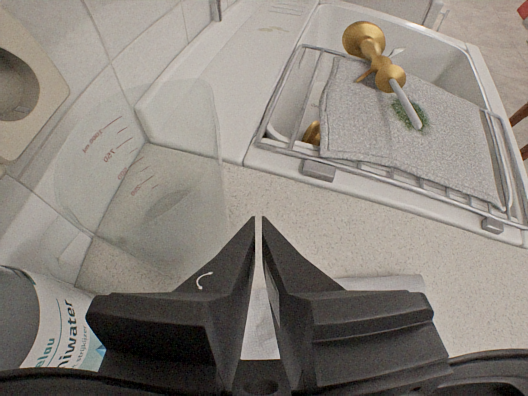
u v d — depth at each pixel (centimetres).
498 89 192.5
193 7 32.6
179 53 34.2
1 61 11.8
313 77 38.9
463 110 37.2
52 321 11.4
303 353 5.6
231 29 44.1
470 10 283.4
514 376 5.2
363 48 41.0
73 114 20.4
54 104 14.1
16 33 10.9
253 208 29.8
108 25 20.0
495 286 24.9
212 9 37.9
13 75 12.3
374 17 55.6
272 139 35.9
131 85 27.6
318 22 59.6
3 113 12.4
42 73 12.5
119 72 24.7
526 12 267.4
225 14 40.1
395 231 28.7
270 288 9.9
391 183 30.7
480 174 31.0
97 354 15.2
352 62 40.4
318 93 77.1
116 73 24.4
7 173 15.3
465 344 22.0
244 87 38.8
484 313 23.5
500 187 34.2
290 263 8.6
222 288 7.3
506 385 5.1
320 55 42.0
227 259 8.8
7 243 16.2
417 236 28.4
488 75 46.7
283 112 45.7
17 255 17.2
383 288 23.2
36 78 12.3
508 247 27.3
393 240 28.2
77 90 19.8
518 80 202.0
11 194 15.8
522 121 172.0
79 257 25.9
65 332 12.2
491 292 24.6
